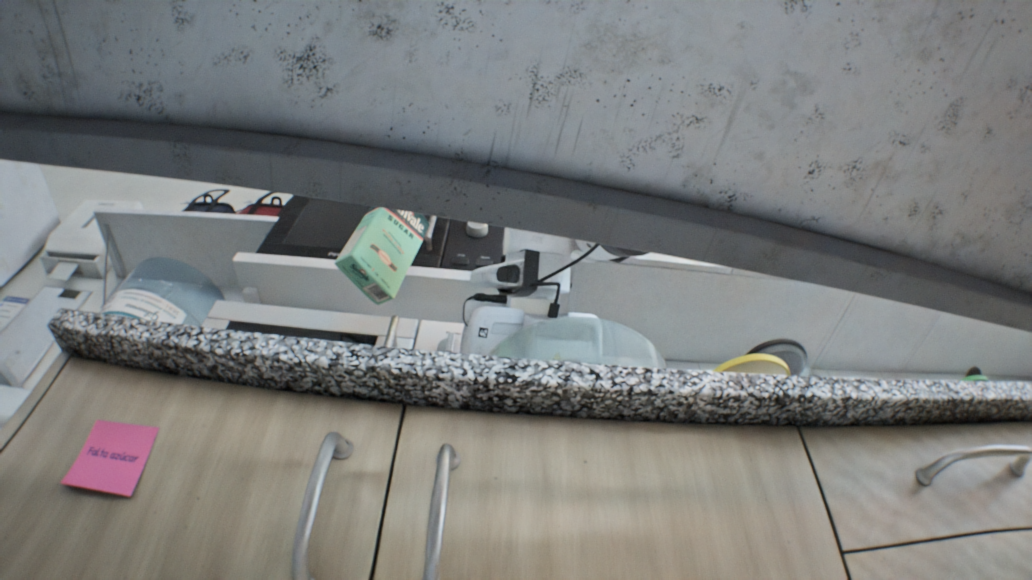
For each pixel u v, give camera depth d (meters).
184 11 0.241
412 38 0.260
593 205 0.294
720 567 0.388
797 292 1.218
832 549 0.401
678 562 0.391
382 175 0.282
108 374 0.456
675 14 0.250
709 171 0.308
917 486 0.453
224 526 0.367
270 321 0.788
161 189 1.781
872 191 0.311
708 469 0.462
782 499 0.440
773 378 0.502
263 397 0.469
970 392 0.508
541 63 0.269
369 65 0.269
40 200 1.389
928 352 1.358
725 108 0.282
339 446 0.421
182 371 0.475
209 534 0.359
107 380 0.450
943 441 0.500
